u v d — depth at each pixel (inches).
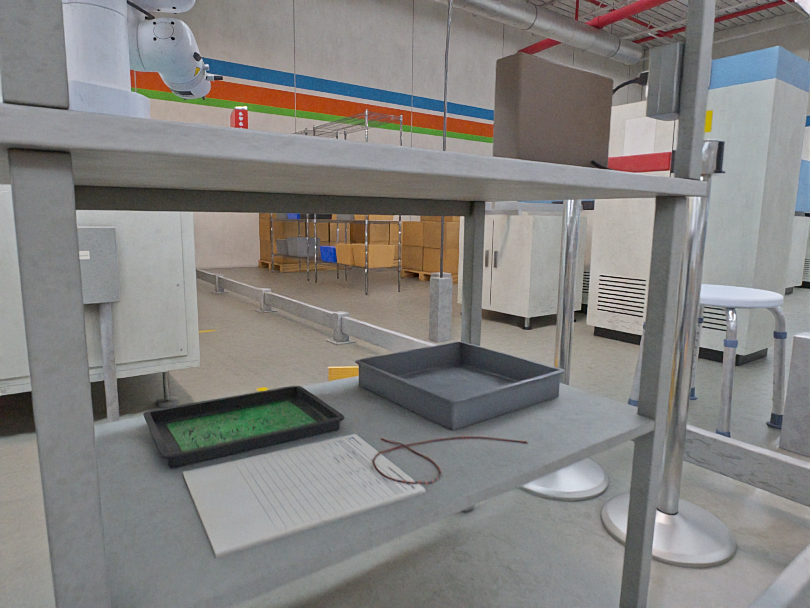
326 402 41.81
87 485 17.02
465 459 32.18
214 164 19.09
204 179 26.89
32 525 54.28
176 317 85.10
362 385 45.26
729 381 75.29
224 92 317.47
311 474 29.70
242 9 317.00
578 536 53.93
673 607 43.97
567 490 61.31
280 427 36.14
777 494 56.91
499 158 24.85
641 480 40.21
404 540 52.94
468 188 31.81
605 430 36.90
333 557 23.33
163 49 32.02
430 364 50.89
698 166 36.00
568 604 44.26
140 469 30.26
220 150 17.33
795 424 73.79
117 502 26.72
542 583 46.83
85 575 17.34
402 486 28.51
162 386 99.70
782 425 75.14
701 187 36.63
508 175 25.32
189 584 20.83
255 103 329.29
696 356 94.91
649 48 560.25
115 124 15.46
